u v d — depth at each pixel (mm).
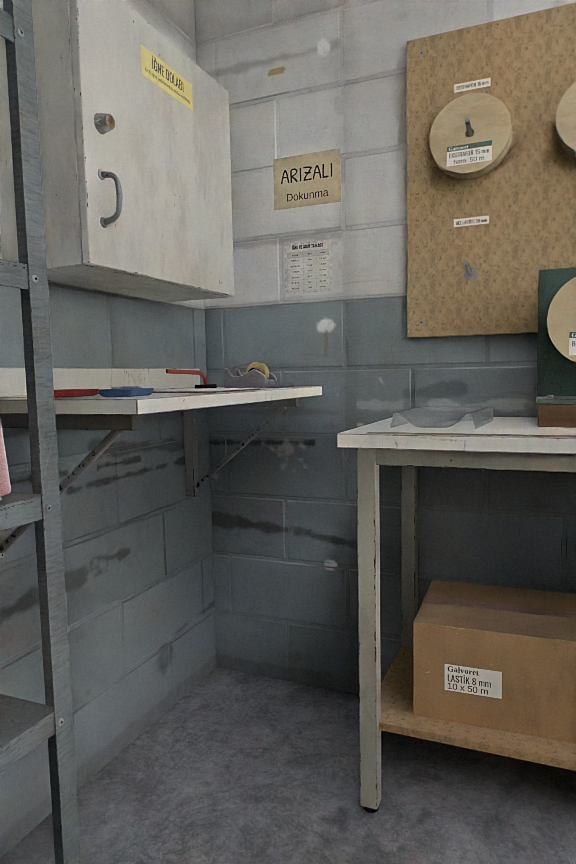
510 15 1551
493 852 1259
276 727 1722
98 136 1173
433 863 1234
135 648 1674
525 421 1487
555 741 1286
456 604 1471
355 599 1863
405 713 1403
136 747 1642
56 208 1175
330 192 1771
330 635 1907
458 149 1553
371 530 1313
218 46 1865
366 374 1783
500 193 1576
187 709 1825
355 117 1725
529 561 1658
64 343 1409
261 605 1991
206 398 1173
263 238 1870
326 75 1745
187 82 1452
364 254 1752
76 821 998
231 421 1970
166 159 1380
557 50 1496
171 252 1405
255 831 1331
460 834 1310
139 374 1634
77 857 1001
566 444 1112
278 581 1958
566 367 1391
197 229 1506
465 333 1642
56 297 1383
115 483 1588
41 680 1363
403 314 1726
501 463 1202
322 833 1321
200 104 1508
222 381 1969
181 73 1429
